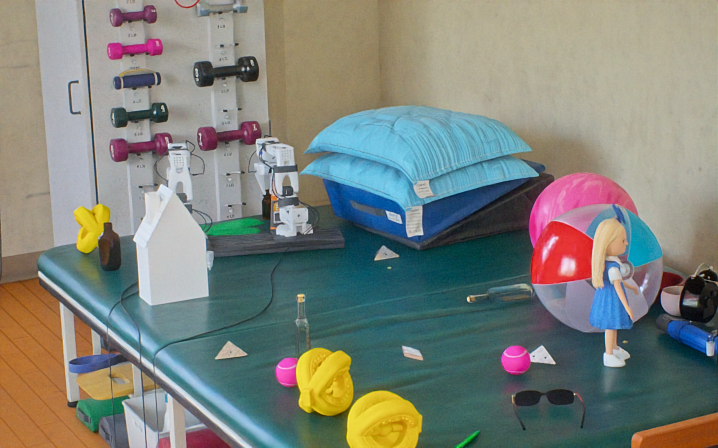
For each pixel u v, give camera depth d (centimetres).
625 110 502.1
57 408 498.9
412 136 470.9
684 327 389.3
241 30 538.8
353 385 370.8
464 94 586.8
